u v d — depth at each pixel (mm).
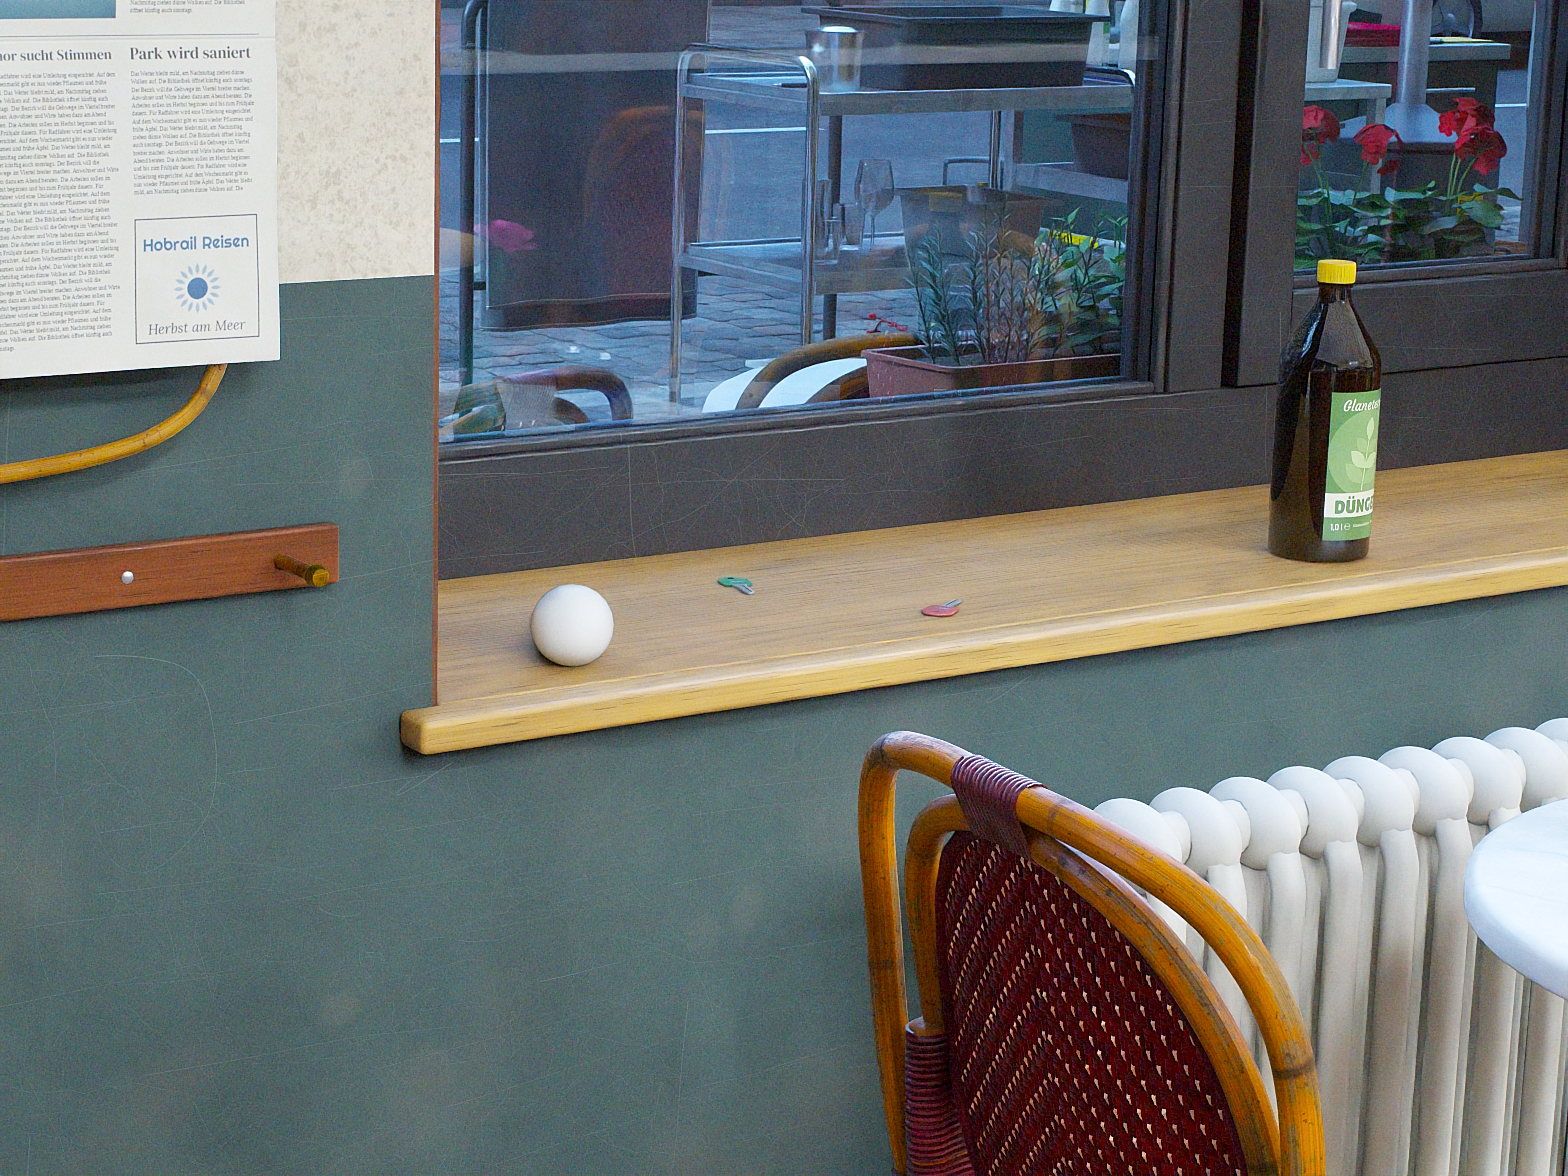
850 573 2675
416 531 2209
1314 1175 1635
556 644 2334
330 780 2211
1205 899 1635
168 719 2134
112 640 2100
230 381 2110
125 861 2137
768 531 2785
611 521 2694
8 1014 2112
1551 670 2879
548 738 2303
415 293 2173
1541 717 2884
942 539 2813
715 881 2410
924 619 2526
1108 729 2599
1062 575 2689
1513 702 2860
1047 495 2951
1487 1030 2678
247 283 2048
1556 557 2811
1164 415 3010
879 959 1983
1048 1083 1822
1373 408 2746
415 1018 2288
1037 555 2761
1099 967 1742
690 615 2518
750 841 2421
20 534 2050
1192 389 3024
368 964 2257
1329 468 2741
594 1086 2386
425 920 2276
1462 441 3237
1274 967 1623
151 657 2118
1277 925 2516
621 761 2342
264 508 2142
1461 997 2642
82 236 1983
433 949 2284
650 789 2361
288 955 2220
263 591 2154
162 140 2000
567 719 2266
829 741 2444
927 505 2876
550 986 2346
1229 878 2476
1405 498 3046
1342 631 2724
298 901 2216
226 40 2011
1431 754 2628
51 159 1962
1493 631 2827
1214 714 2660
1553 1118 2738
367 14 2112
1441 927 2623
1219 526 2898
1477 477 3157
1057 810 1702
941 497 2883
